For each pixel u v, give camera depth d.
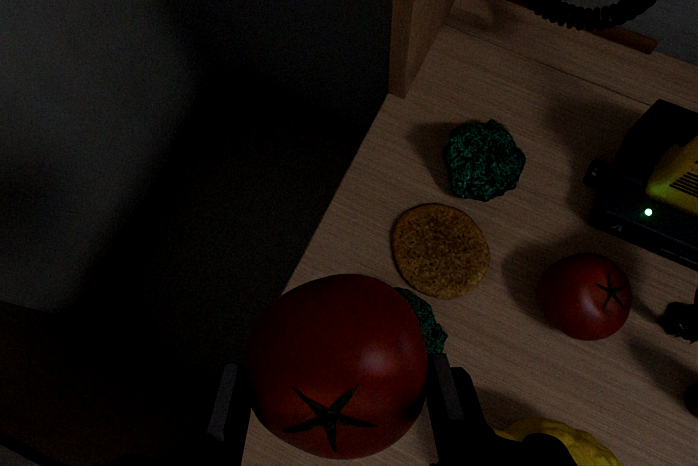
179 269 1.335
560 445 0.176
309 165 1.385
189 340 1.297
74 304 1.231
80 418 0.526
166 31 1.110
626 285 0.451
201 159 1.396
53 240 1.073
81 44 0.925
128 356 1.099
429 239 0.500
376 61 1.043
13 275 1.017
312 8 0.988
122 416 0.610
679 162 0.424
